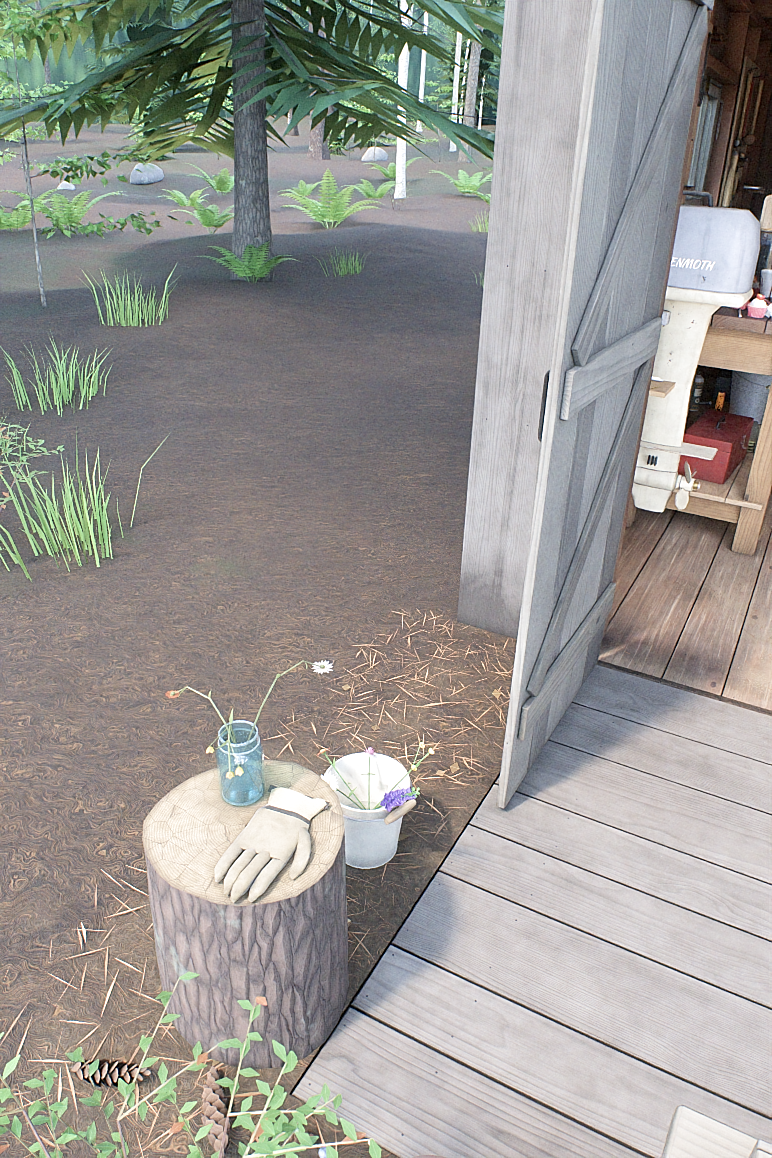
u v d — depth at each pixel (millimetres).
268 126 8994
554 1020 1477
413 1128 1294
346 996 1495
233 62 7081
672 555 3216
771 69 4902
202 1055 990
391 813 1681
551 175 2016
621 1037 1442
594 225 1401
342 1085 1353
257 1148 819
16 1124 912
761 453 3065
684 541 3336
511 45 1936
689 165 3233
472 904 1699
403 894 1715
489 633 2653
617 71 1307
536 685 1821
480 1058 1402
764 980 1549
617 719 2273
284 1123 914
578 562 1870
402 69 17245
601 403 1747
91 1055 1378
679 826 1914
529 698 1840
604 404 1772
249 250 7545
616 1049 1430
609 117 1329
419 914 1672
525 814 1937
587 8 1828
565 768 2086
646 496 2868
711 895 1733
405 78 17343
